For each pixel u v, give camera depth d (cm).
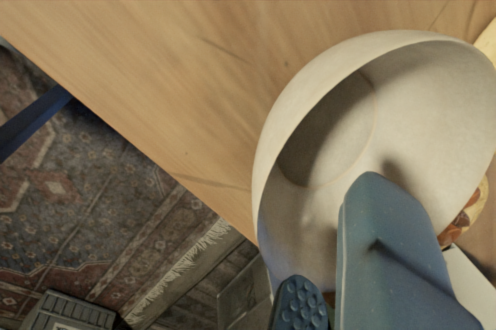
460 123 9.0
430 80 9.0
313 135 12.2
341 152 13.1
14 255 108.1
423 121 10.5
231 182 13.3
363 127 12.5
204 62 9.8
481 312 17.6
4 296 120.0
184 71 9.9
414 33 6.1
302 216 13.1
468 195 9.6
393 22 10.5
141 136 11.0
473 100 8.1
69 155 89.2
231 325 130.8
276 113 7.6
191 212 114.9
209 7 8.9
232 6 9.0
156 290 141.4
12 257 108.4
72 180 94.6
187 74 10.0
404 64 9.1
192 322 167.1
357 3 9.8
